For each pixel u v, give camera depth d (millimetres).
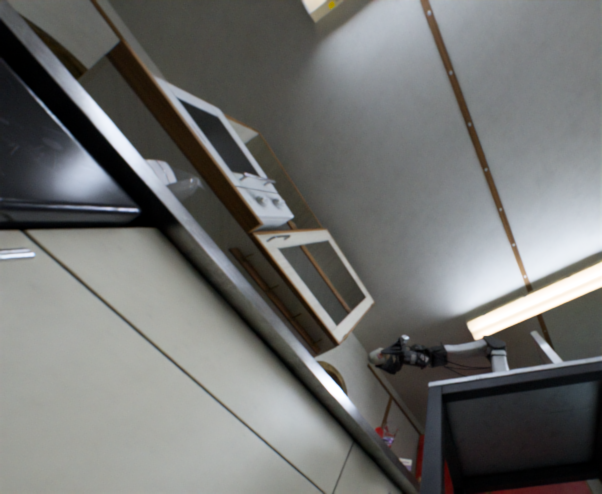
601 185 1451
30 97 300
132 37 1167
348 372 1596
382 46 1196
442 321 1816
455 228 1546
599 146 1371
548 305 1644
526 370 533
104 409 273
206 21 1157
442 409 485
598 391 553
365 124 1323
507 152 1380
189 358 368
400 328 1838
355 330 1843
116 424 277
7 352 235
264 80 1246
